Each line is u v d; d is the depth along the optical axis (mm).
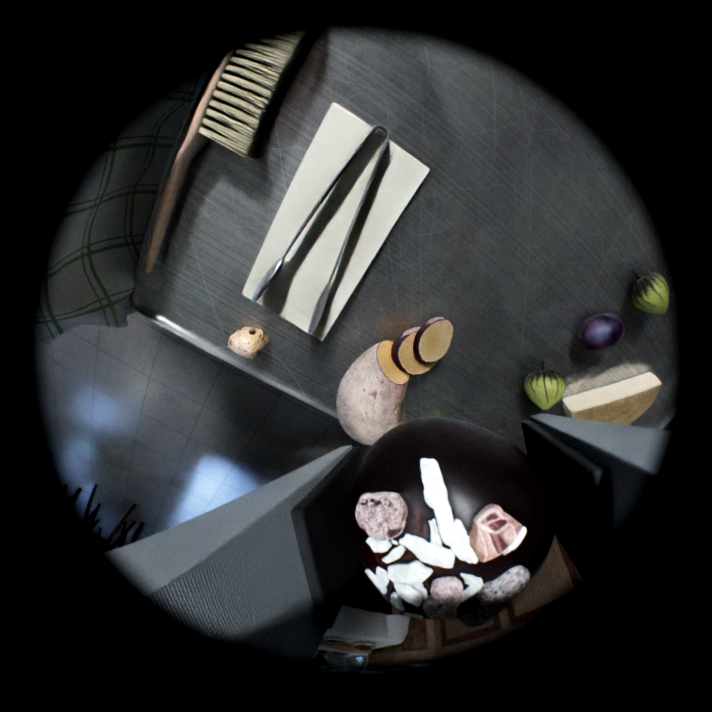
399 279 294
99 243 249
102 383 1510
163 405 1567
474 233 268
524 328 317
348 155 235
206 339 340
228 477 1882
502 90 204
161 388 1502
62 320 234
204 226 273
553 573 1305
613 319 276
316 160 238
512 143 226
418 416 389
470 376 353
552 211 253
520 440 408
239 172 247
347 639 1522
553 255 274
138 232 296
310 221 265
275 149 237
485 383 357
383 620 1655
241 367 349
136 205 275
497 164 236
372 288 300
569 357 333
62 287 219
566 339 321
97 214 225
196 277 300
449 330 312
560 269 280
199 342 337
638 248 261
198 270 296
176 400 1541
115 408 1608
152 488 2039
